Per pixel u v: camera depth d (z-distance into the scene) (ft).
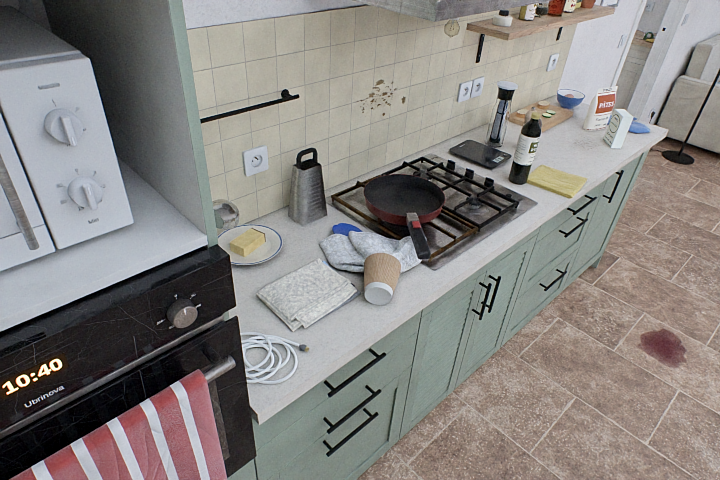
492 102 7.521
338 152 5.603
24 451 2.202
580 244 7.896
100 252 2.363
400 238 4.881
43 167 2.068
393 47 5.431
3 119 1.956
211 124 4.284
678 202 12.036
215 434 2.815
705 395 7.302
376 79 5.479
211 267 2.473
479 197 5.770
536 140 5.754
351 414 4.355
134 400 2.529
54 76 1.941
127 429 2.299
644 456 6.441
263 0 4.117
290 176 5.247
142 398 2.563
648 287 9.295
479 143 6.926
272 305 4.057
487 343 6.857
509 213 5.515
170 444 2.578
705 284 9.463
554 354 7.800
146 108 2.459
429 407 6.320
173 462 2.670
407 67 5.753
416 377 5.468
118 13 2.258
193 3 3.727
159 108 2.334
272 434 3.817
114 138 3.062
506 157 6.602
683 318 8.646
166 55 2.054
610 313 8.649
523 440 6.535
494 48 6.860
